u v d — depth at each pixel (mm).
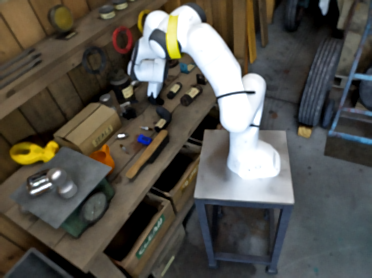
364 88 2288
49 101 1380
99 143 1334
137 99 1593
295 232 1807
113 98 1628
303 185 2042
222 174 1156
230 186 1111
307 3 3427
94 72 1246
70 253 994
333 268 1632
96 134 1300
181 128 1380
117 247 1515
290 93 2792
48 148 1304
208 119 2150
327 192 1980
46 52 1154
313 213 1883
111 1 1497
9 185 1253
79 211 973
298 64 3129
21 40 1182
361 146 2220
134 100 1446
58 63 1118
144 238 1346
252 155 1076
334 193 1968
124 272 1367
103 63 1281
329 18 3805
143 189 1151
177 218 1607
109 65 1653
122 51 1360
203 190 1113
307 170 2129
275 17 4024
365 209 1859
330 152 2215
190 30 826
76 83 1486
